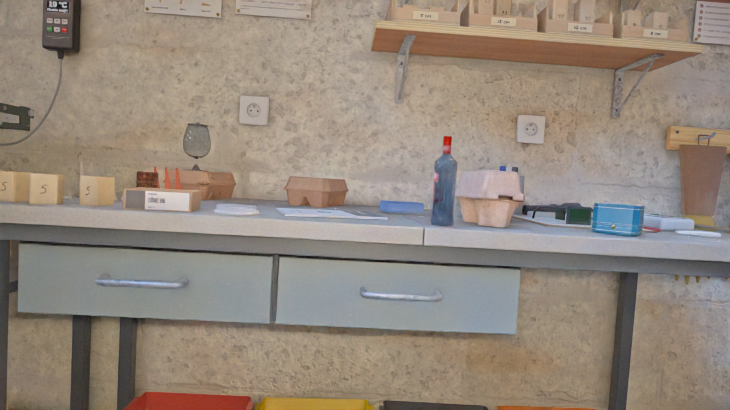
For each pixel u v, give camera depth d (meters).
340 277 0.820
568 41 1.167
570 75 1.387
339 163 1.370
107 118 1.330
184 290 0.809
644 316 1.436
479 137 1.384
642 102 1.400
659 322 1.440
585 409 1.393
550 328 1.423
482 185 0.853
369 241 0.779
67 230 0.776
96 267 0.800
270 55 1.345
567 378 1.433
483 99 1.378
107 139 1.335
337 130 1.365
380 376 1.410
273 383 1.395
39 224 0.755
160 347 1.373
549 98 1.387
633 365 1.441
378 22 1.144
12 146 1.327
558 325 1.424
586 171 1.403
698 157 1.351
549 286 1.419
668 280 1.434
